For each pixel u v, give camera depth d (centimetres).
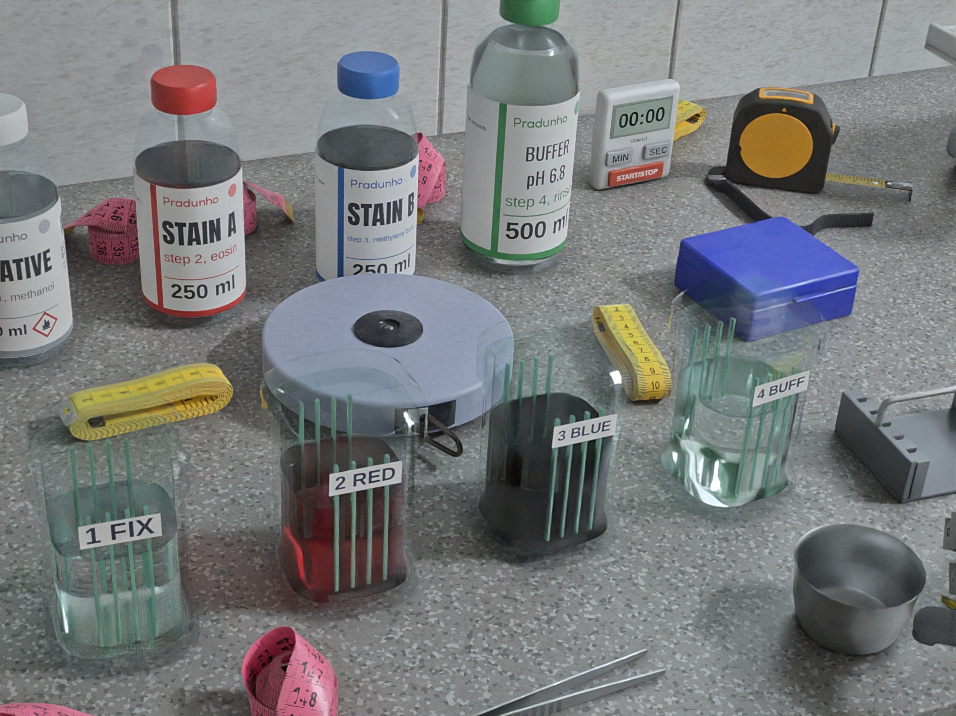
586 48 122.4
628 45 123.8
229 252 93.5
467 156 100.5
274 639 68.5
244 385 90.3
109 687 69.6
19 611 73.4
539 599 76.0
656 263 105.1
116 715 68.2
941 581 78.6
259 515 80.3
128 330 94.7
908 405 92.0
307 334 89.4
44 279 88.4
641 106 111.4
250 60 111.5
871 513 83.1
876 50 134.4
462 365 87.6
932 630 67.4
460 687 70.7
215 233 92.1
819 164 113.9
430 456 85.4
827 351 96.7
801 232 102.5
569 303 100.0
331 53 113.8
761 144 113.8
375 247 95.9
